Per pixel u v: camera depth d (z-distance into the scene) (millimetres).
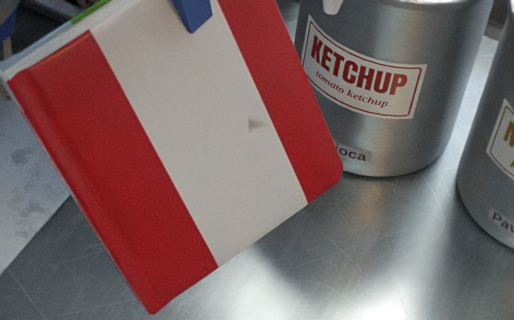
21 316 834
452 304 881
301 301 870
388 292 883
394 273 896
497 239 923
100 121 666
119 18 644
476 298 887
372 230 923
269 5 692
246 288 873
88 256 877
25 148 940
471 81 1052
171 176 708
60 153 665
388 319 866
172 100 685
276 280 880
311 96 740
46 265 867
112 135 674
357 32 848
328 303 871
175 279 747
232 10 679
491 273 905
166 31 662
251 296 868
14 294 846
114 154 681
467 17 839
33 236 882
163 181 707
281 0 1100
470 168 924
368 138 922
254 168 739
